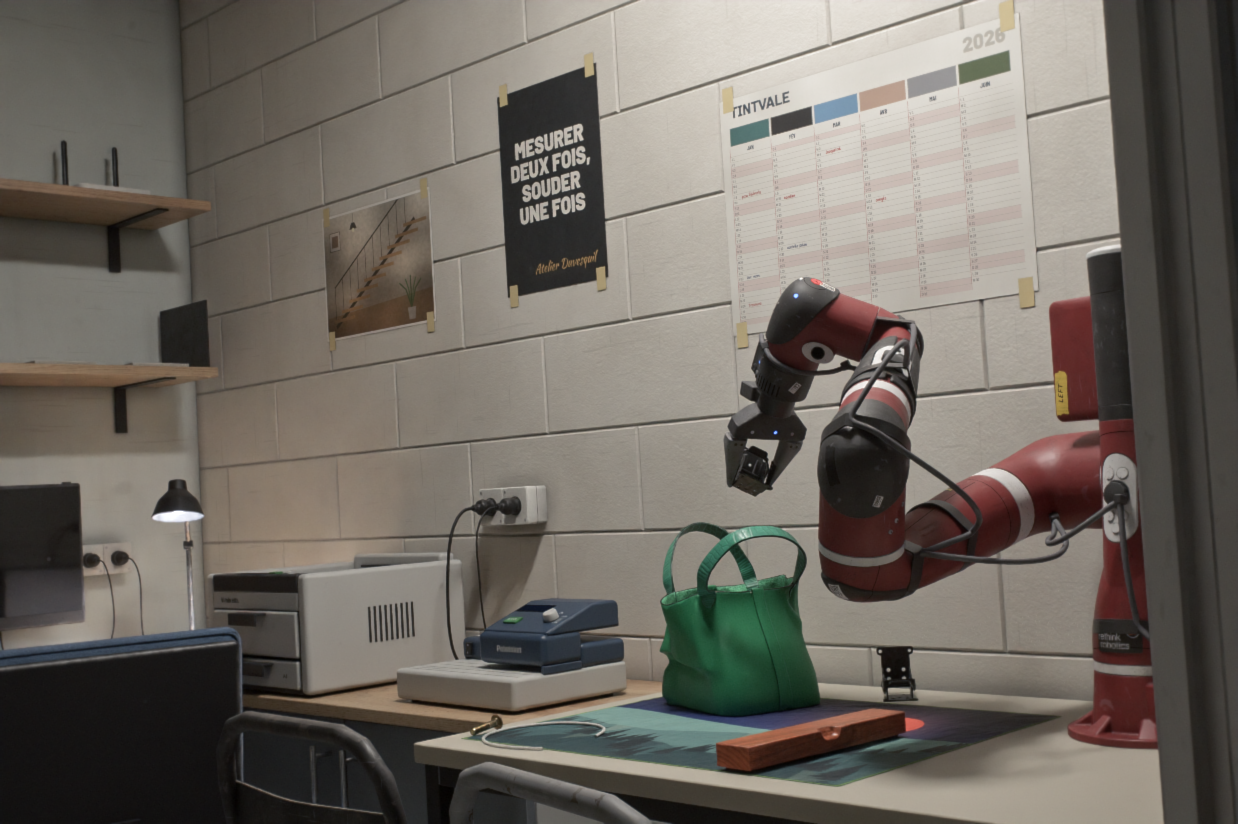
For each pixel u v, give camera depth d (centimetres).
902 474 168.3
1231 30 39.0
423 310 319.0
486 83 303.5
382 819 149.7
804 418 245.3
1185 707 38.1
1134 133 38.9
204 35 385.1
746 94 253.8
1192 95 37.9
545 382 291.6
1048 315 213.5
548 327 290.4
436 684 252.5
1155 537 38.6
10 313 356.0
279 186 359.8
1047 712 199.5
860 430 167.5
